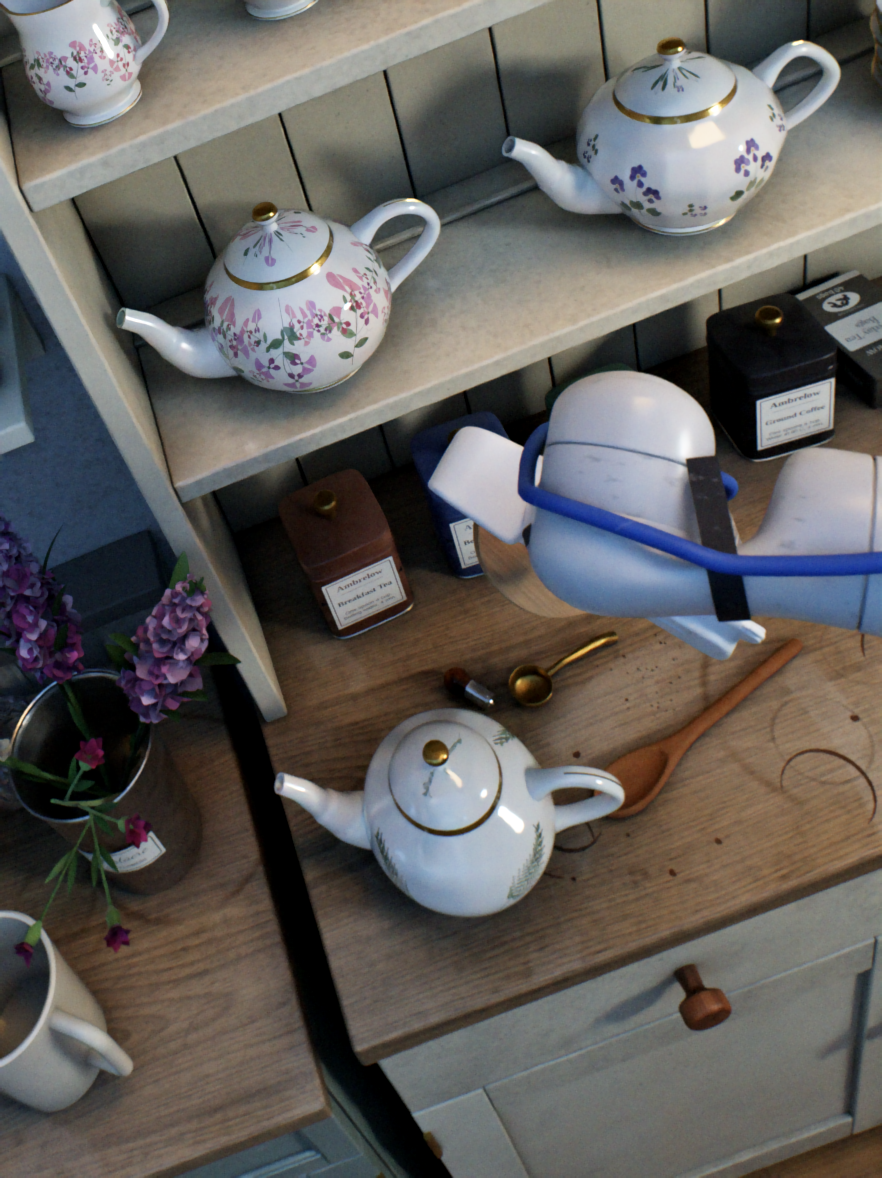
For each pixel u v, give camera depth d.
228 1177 0.945
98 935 0.973
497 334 0.851
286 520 1.049
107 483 1.146
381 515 1.020
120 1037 0.908
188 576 0.802
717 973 0.919
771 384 1.008
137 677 0.848
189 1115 0.854
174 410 0.902
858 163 0.863
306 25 0.707
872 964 0.987
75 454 1.114
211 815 1.019
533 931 0.845
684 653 0.962
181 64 0.721
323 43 0.684
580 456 0.486
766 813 0.853
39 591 0.936
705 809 0.869
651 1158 1.211
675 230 0.866
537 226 0.925
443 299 0.897
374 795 0.864
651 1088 1.077
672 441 0.475
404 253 0.953
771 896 0.816
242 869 0.975
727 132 0.792
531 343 0.835
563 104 0.979
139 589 1.138
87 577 1.171
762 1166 1.293
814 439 1.059
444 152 0.982
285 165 0.956
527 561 0.812
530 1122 1.060
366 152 0.965
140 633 0.845
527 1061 0.944
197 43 0.735
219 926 0.947
